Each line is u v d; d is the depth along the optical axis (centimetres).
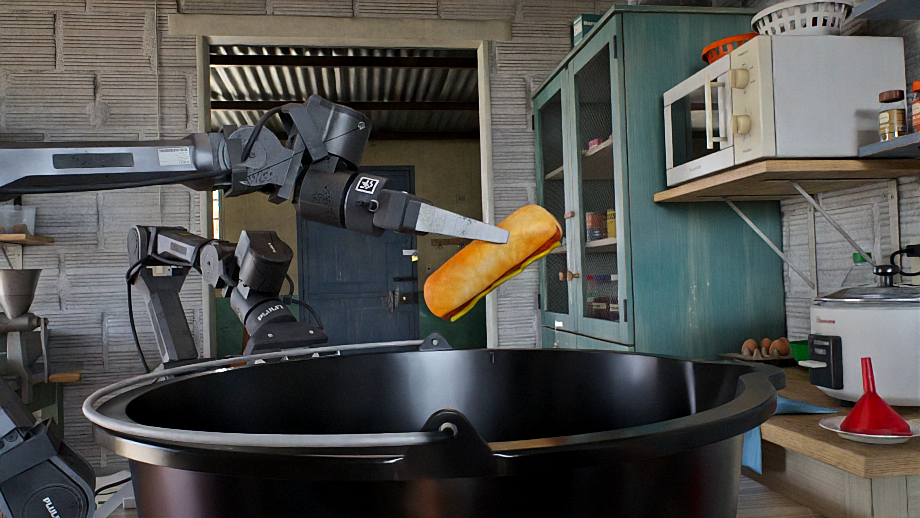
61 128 257.1
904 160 139.2
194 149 64.2
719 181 152.3
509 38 282.0
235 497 27.4
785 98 140.3
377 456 24.4
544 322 268.9
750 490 100.7
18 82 255.4
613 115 191.2
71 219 256.7
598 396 54.8
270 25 268.3
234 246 99.7
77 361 253.5
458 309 69.1
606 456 25.4
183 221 262.2
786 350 177.5
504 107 281.4
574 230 228.4
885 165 138.6
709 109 151.9
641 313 186.0
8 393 57.9
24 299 207.3
